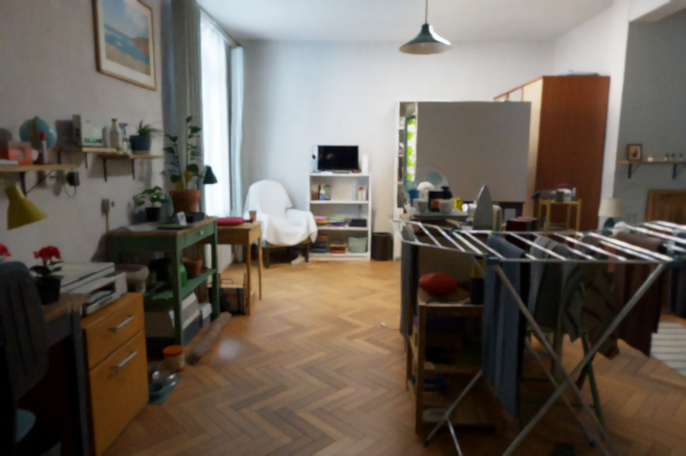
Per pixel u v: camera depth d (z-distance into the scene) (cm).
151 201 301.7
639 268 161.2
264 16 462.5
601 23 443.0
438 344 225.6
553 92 409.8
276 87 564.7
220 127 502.5
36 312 125.7
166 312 281.8
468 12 445.7
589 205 423.3
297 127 571.0
